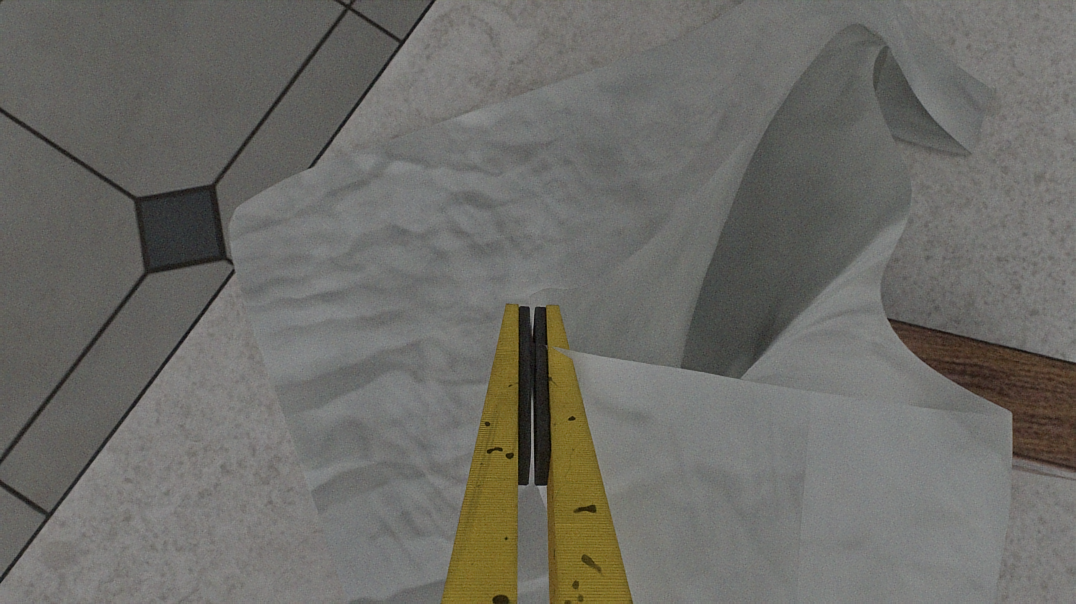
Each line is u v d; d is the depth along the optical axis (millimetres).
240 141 1052
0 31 1057
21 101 1046
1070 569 390
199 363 384
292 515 377
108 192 1035
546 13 416
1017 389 307
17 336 1005
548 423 111
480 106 408
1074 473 312
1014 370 307
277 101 1063
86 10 1066
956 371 306
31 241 1022
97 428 995
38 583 368
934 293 405
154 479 376
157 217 1033
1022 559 389
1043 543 391
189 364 384
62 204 1030
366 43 1078
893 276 406
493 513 97
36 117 1044
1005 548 390
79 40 1060
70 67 1055
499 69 411
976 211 412
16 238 1022
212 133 1052
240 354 386
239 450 380
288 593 372
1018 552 390
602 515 98
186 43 1066
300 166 1051
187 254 1029
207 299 1022
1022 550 390
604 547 94
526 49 413
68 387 1000
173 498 375
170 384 382
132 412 380
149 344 1011
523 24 415
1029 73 424
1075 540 392
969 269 408
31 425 992
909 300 404
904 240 409
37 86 1049
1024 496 394
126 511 374
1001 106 421
